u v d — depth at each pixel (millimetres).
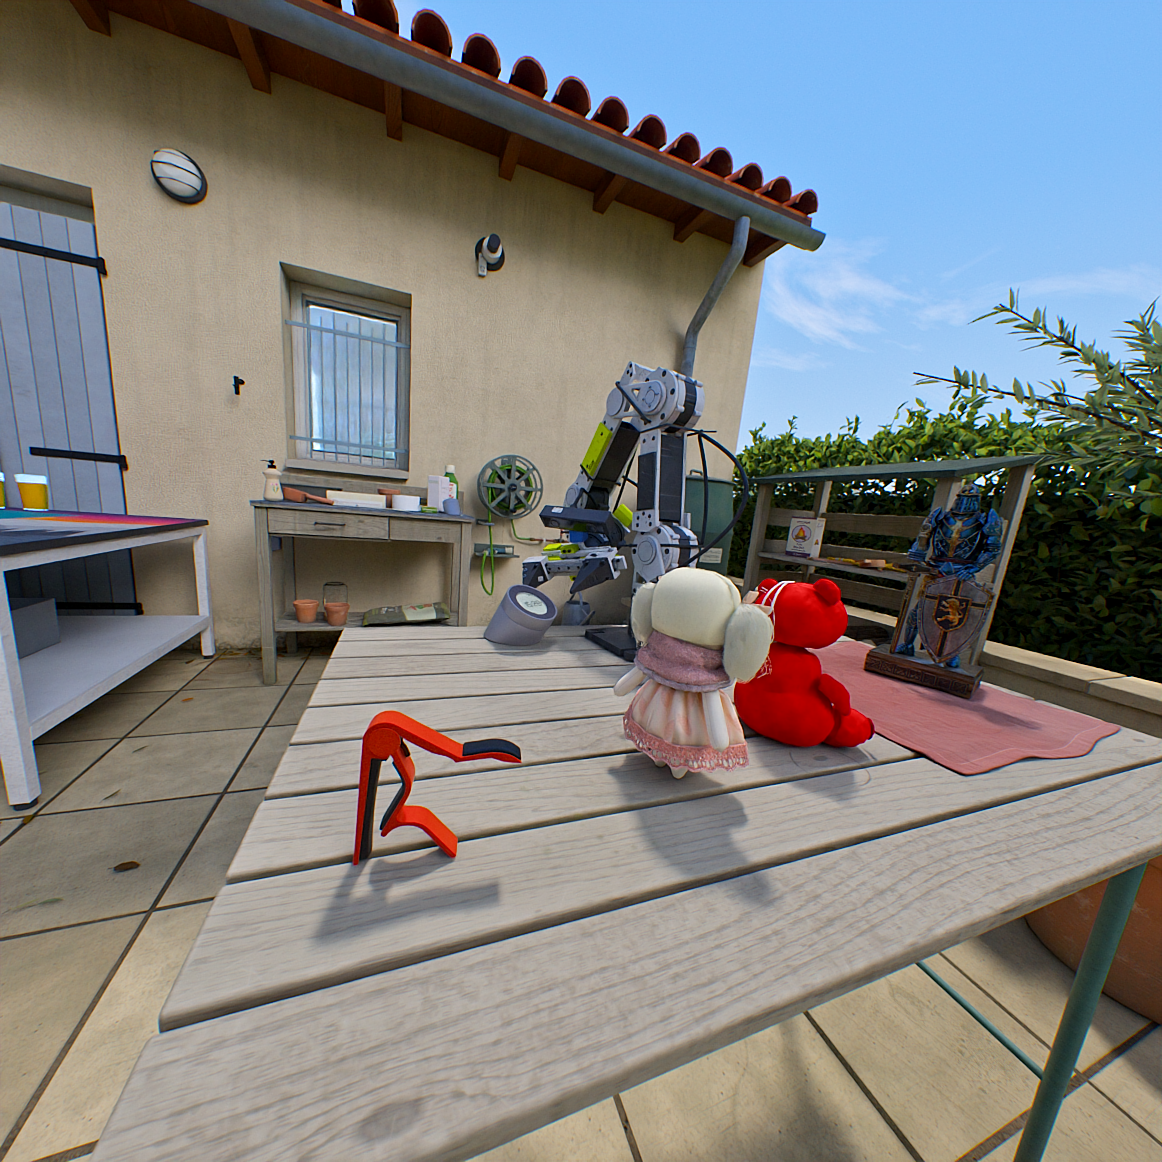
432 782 315
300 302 2359
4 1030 720
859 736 400
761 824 302
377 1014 172
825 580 391
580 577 664
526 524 2853
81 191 1910
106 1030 733
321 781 305
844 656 724
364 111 2134
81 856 1054
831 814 319
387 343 2433
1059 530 1843
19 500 2009
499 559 2841
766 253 2837
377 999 177
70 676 1450
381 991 180
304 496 2005
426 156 2256
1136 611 1605
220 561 2322
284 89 2020
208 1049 157
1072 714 559
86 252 1915
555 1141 651
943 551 607
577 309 2676
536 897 230
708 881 256
